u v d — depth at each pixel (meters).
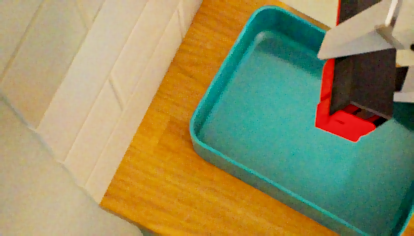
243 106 0.891
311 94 0.892
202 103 0.832
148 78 0.841
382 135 0.881
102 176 0.838
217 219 0.871
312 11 0.834
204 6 0.919
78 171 0.747
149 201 0.876
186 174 0.881
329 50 0.606
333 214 0.865
